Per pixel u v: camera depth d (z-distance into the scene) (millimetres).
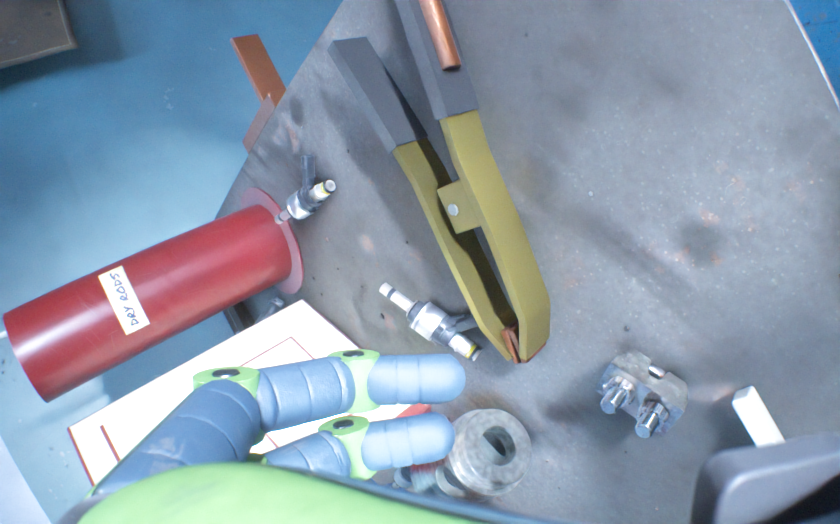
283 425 107
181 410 76
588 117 181
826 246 133
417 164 237
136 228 631
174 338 627
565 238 214
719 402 187
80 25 633
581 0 160
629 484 245
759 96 132
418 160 239
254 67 359
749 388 171
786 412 164
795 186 135
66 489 487
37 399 497
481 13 192
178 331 363
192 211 688
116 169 631
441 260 280
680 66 147
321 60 280
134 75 676
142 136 665
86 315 298
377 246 320
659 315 194
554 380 255
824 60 635
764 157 139
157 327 338
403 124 239
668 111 157
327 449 111
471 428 269
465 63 210
